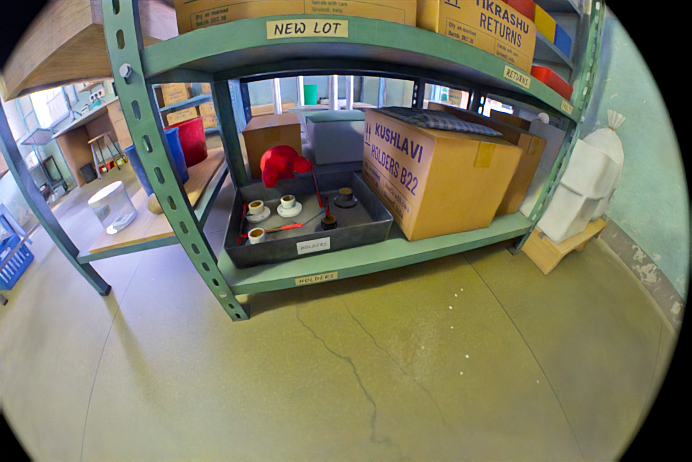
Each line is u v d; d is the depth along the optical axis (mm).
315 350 370
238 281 352
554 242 422
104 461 129
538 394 227
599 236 552
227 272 368
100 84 1235
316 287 485
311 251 382
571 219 356
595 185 269
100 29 139
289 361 354
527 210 517
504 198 441
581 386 193
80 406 190
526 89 190
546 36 358
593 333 267
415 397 289
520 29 150
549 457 124
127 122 142
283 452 229
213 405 278
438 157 296
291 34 137
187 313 423
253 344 378
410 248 403
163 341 362
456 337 365
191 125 600
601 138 348
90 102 1301
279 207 504
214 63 283
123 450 165
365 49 293
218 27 117
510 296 419
